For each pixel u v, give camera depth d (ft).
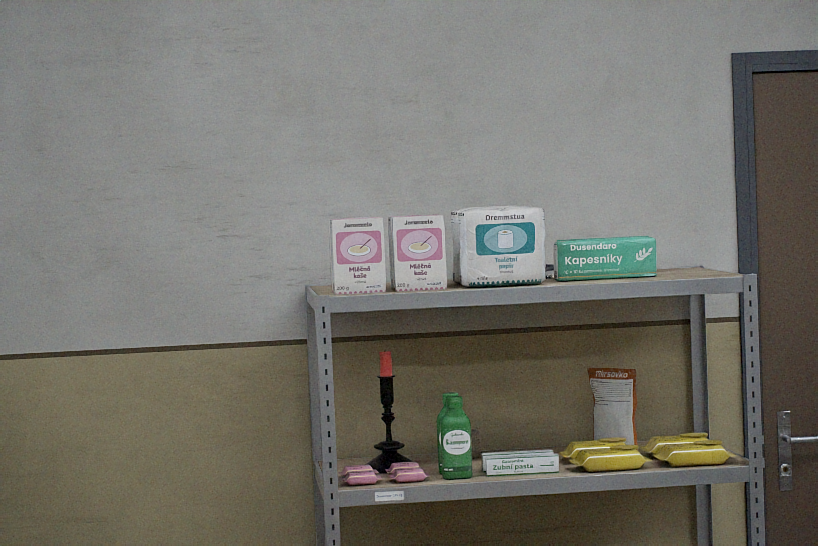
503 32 15.474
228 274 15.314
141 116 15.163
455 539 15.653
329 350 13.698
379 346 15.491
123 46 15.117
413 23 15.382
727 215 15.780
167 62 15.165
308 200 15.358
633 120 15.642
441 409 14.337
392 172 15.427
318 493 15.389
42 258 15.131
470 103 15.473
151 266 15.237
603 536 15.801
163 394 15.303
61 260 15.149
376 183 15.417
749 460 14.116
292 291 15.383
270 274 15.354
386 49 15.368
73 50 15.072
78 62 15.082
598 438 15.338
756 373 14.086
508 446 15.664
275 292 15.367
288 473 15.459
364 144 15.388
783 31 15.752
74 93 15.091
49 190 15.109
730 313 15.828
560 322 15.660
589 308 15.683
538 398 15.672
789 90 15.785
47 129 15.081
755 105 15.758
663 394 15.797
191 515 15.383
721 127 15.733
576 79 15.567
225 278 15.312
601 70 15.587
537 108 15.541
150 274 15.239
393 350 15.507
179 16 15.157
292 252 15.366
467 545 15.668
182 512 15.373
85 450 15.253
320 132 15.340
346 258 13.858
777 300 15.870
